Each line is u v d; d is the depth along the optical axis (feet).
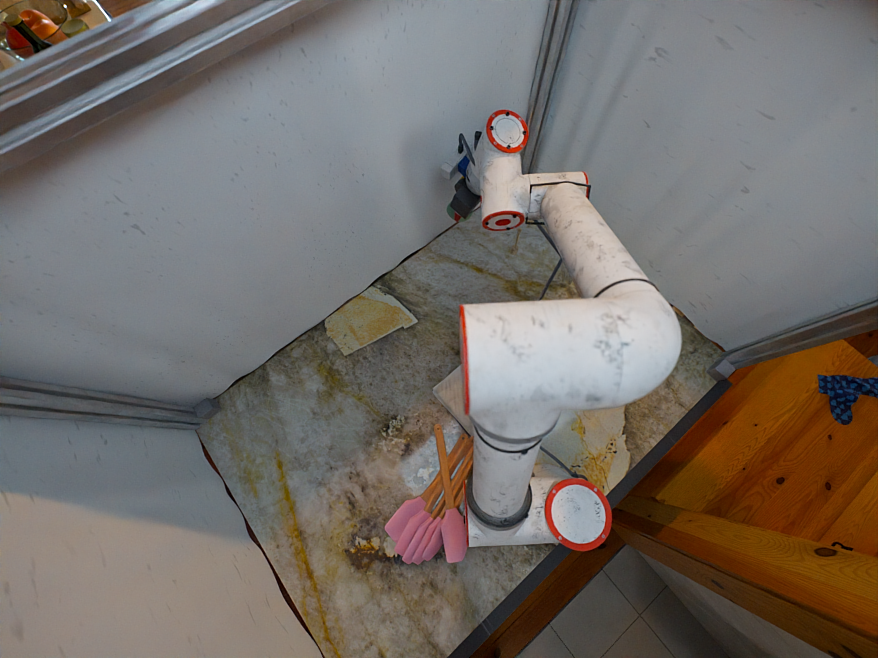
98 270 1.554
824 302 2.070
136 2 8.481
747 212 2.092
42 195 1.237
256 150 1.607
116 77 1.060
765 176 1.890
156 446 2.345
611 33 2.050
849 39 1.391
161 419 2.453
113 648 1.381
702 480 4.040
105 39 1.024
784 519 3.889
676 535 3.208
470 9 1.785
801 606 1.992
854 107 1.490
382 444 2.726
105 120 1.203
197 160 1.486
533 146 2.966
